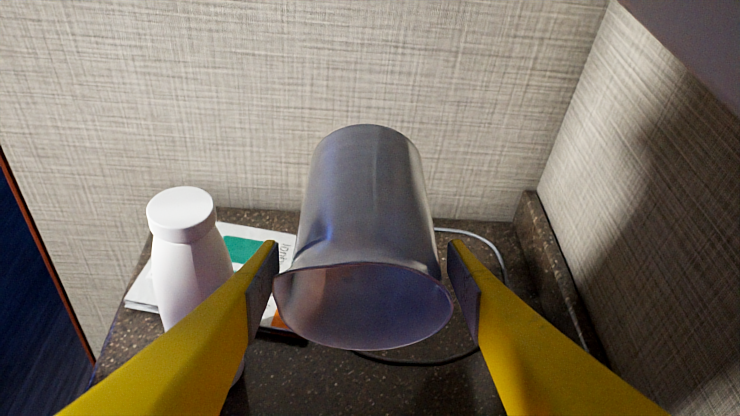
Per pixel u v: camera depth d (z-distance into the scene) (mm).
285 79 513
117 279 697
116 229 638
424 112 541
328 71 508
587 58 507
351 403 444
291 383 452
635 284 411
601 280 461
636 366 404
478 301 139
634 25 430
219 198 610
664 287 376
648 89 407
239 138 556
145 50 489
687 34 83
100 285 704
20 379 1456
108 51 489
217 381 111
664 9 89
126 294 492
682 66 368
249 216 604
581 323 467
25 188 592
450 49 497
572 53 503
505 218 643
